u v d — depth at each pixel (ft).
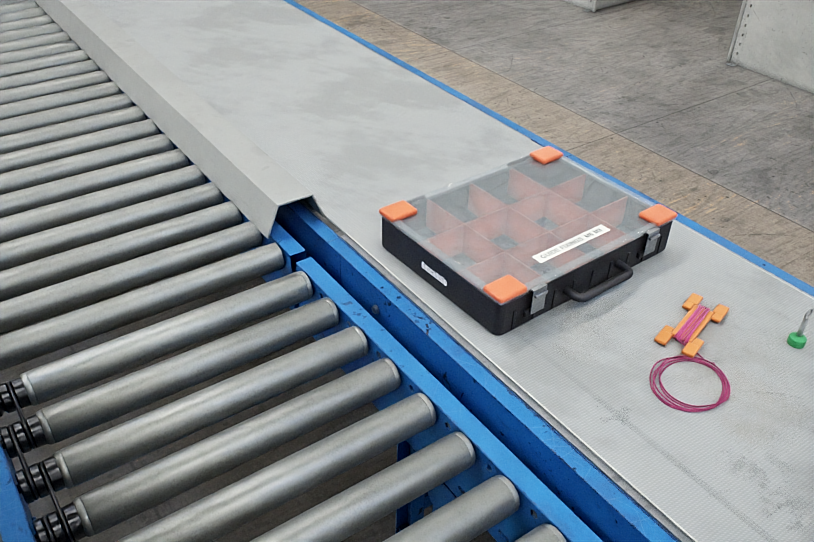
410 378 3.546
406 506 4.921
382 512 3.006
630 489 3.021
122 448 3.193
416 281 4.071
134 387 3.450
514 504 3.023
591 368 3.557
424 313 3.888
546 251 3.938
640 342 3.710
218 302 3.927
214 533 2.914
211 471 3.146
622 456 3.140
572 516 2.952
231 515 2.940
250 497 2.983
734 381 3.505
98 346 3.645
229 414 3.443
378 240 4.377
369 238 4.391
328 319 3.918
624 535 3.102
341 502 2.954
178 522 2.869
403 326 4.121
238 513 2.954
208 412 3.372
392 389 3.587
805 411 3.362
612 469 3.092
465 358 3.625
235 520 2.951
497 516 2.984
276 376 3.531
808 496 2.996
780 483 3.044
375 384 3.516
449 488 3.588
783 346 3.705
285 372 3.553
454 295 3.876
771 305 3.961
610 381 3.490
